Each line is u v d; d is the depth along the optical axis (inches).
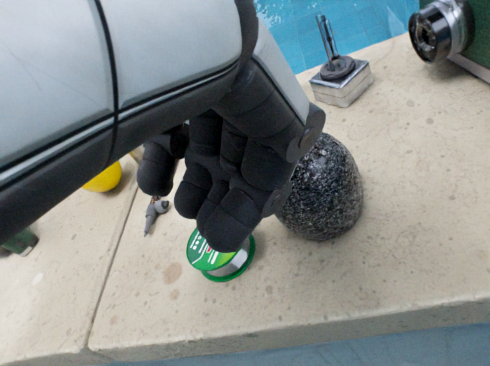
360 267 8.06
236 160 5.44
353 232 8.76
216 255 9.20
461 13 9.14
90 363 11.45
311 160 7.48
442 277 7.09
